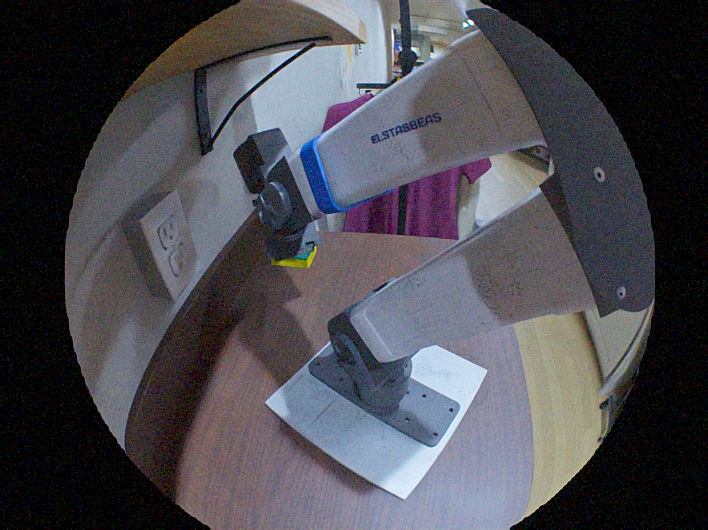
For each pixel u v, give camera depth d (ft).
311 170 0.637
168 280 0.933
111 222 0.713
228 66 1.208
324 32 0.753
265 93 1.772
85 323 0.556
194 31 0.240
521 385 1.174
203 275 1.386
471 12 0.180
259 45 0.816
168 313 1.122
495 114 0.298
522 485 0.754
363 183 0.578
